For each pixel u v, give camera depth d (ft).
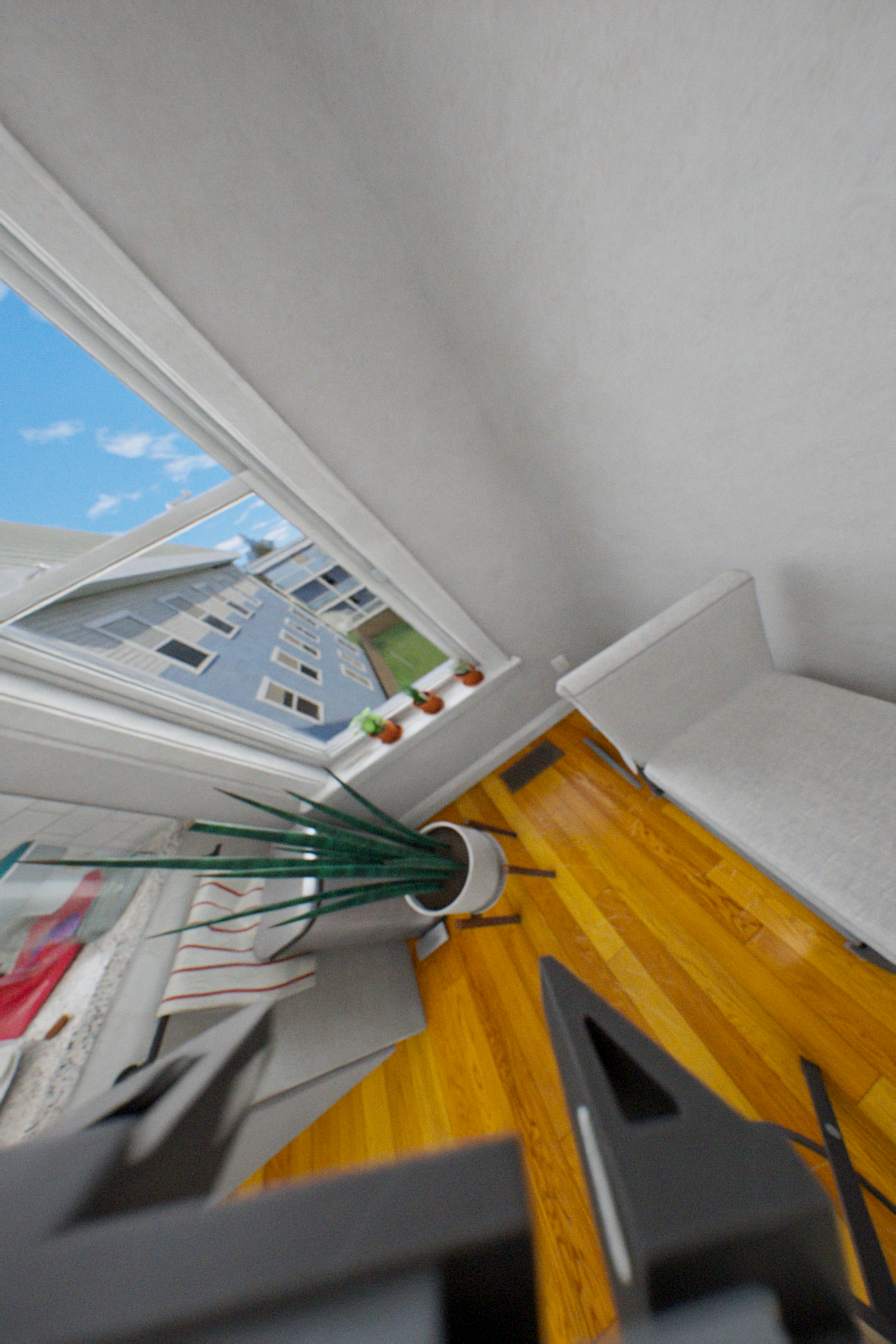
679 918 2.641
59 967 1.900
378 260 1.749
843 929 1.916
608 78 0.913
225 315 1.600
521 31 0.947
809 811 1.511
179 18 1.214
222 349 1.648
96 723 2.154
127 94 1.237
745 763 1.785
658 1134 0.170
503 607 3.342
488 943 3.081
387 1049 2.514
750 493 1.562
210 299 1.556
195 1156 0.171
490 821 4.068
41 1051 1.555
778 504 1.517
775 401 1.229
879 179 0.776
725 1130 0.171
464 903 2.311
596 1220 0.182
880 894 1.233
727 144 0.871
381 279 1.789
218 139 1.367
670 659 1.731
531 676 4.111
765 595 1.990
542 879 3.303
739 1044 2.072
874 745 1.596
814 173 0.823
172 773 2.585
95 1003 1.677
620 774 3.800
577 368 1.640
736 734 1.924
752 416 1.314
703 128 0.876
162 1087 0.187
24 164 1.175
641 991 2.426
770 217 0.917
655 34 0.817
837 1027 1.969
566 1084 0.221
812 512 1.448
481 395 2.248
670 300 1.199
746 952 2.351
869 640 1.763
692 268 1.097
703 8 0.754
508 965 2.888
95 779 2.346
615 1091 0.213
